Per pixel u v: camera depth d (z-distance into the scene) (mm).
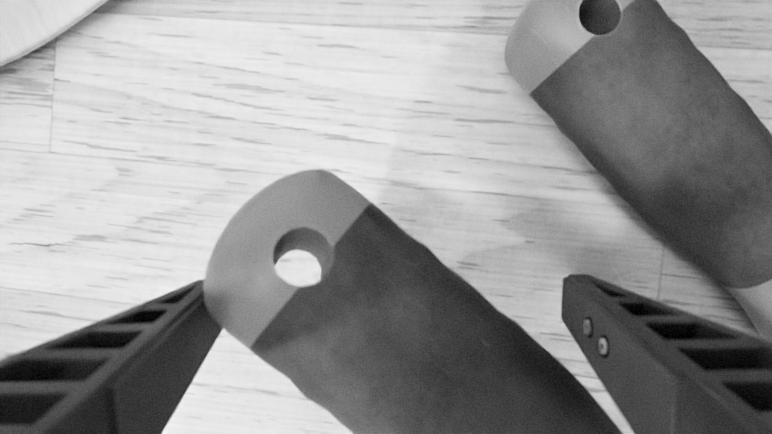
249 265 93
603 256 163
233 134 177
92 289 186
